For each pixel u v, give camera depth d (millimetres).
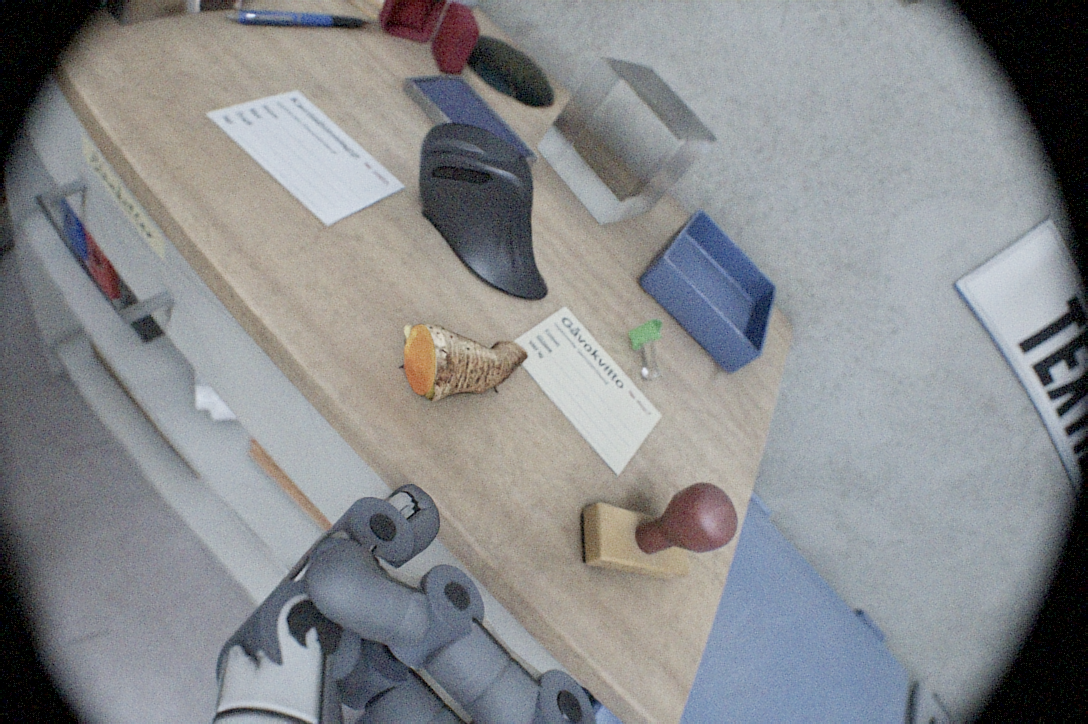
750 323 490
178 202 233
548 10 548
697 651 263
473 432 259
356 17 399
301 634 80
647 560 254
